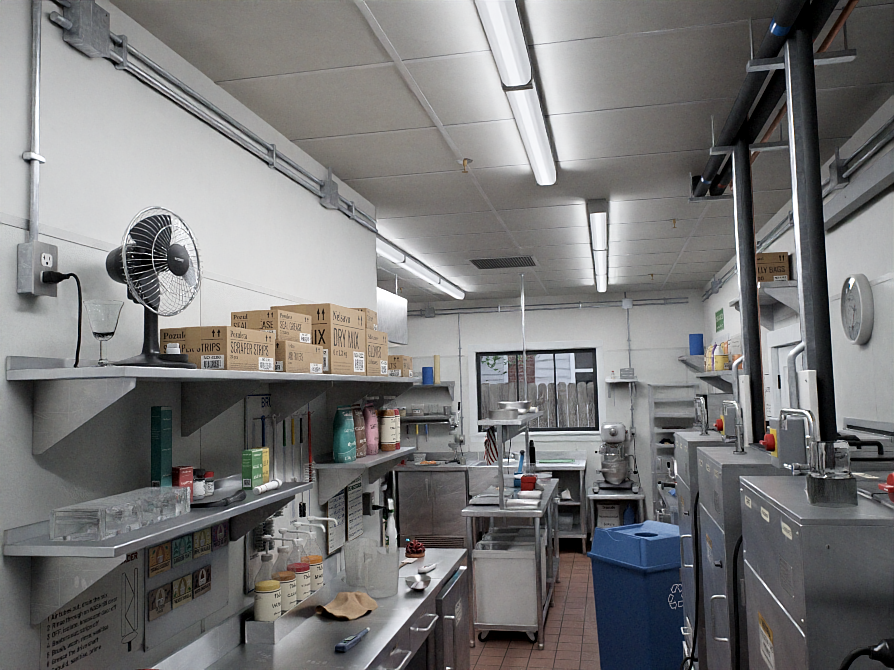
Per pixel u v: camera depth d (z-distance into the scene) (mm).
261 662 2311
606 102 2778
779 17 1920
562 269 6709
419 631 2924
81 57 1862
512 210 4430
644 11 2108
